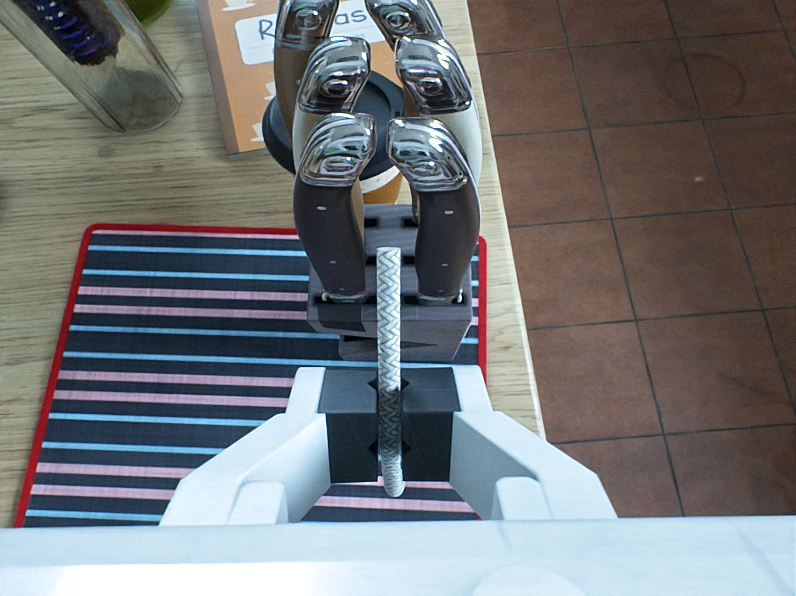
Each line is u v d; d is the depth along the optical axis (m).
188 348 0.385
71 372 0.382
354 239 0.166
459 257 0.173
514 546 0.058
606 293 1.158
